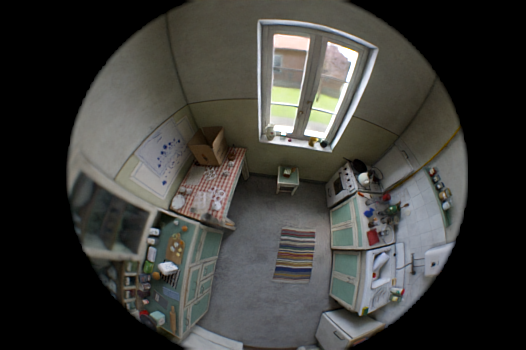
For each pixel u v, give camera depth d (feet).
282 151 5.158
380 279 1.816
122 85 0.749
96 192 0.549
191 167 4.429
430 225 1.075
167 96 2.304
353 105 2.805
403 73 0.967
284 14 0.812
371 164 4.684
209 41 1.457
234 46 1.699
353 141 3.875
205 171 4.321
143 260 1.644
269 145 4.953
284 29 1.367
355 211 3.618
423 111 1.316
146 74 1.207
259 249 4.791
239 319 2.378
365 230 2.777
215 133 4.348
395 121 2.434
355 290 1.927
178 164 3.698
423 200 1.609
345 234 3.818
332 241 4.575
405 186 2.534
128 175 1.683
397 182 2.861
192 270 2.272
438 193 0.995
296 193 6.640
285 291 3.493
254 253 4.663
